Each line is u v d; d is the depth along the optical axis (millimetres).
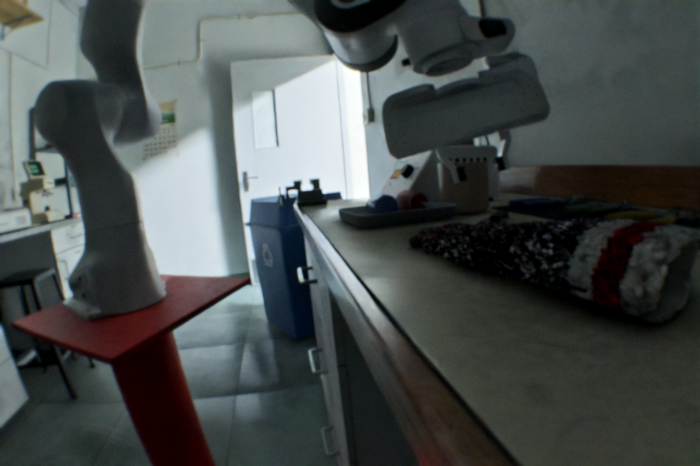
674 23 336
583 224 162
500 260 204
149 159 2891
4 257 1501
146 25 2660
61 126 378
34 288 1244
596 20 480
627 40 430
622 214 327
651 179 431
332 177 3147
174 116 2882
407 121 382
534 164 743
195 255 3124
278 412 1330
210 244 3141
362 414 581
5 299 1531
